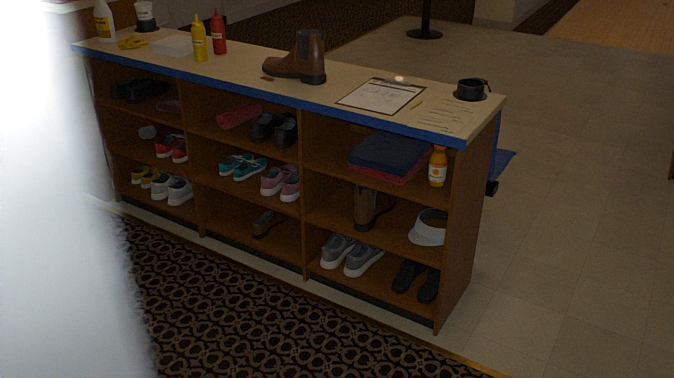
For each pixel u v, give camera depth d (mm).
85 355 134
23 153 106
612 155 3616
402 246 2188
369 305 2405
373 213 2262
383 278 2421
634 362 2131
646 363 2127
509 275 2579
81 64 2728
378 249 2525
